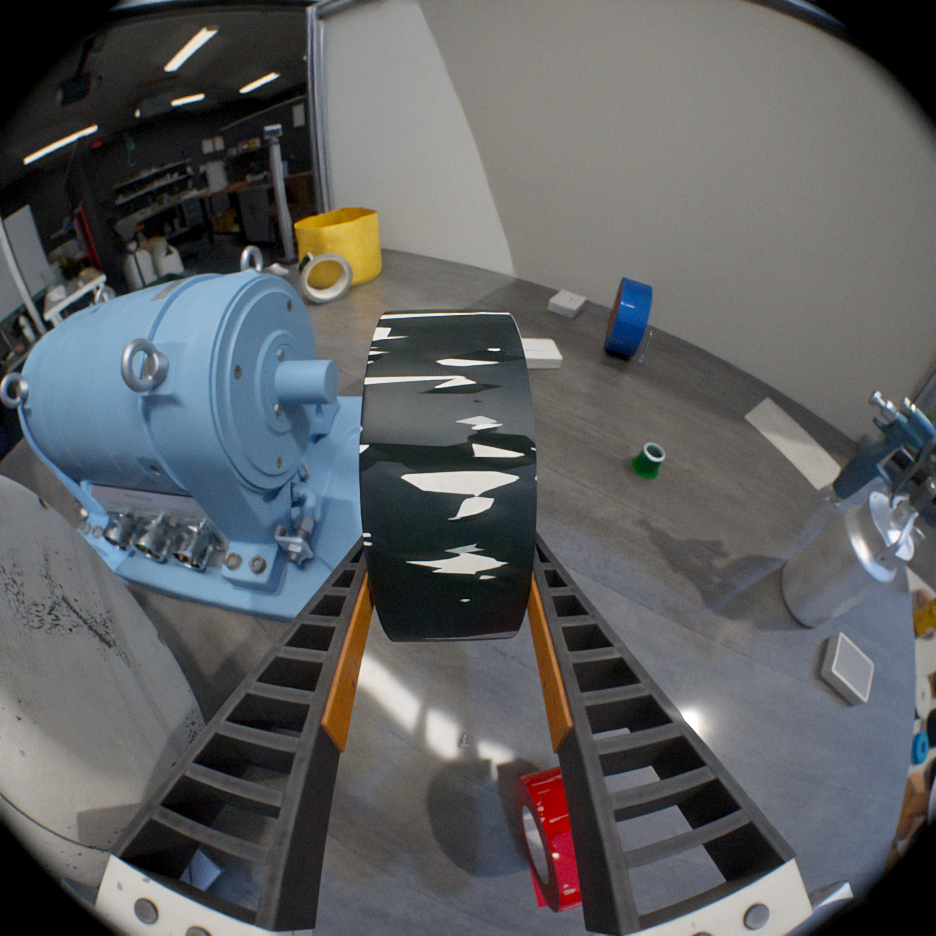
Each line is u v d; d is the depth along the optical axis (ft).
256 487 0.781
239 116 13.712
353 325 1.978
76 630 0.234
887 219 0.760
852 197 0.852
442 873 0.520
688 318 2.050
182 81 6.153
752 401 1.789
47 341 0.539
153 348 0.502
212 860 0.414
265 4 1.091
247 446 0.702
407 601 0.295
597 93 1.310
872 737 0.555
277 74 9.557
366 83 1.781
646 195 1.657
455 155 2.049
